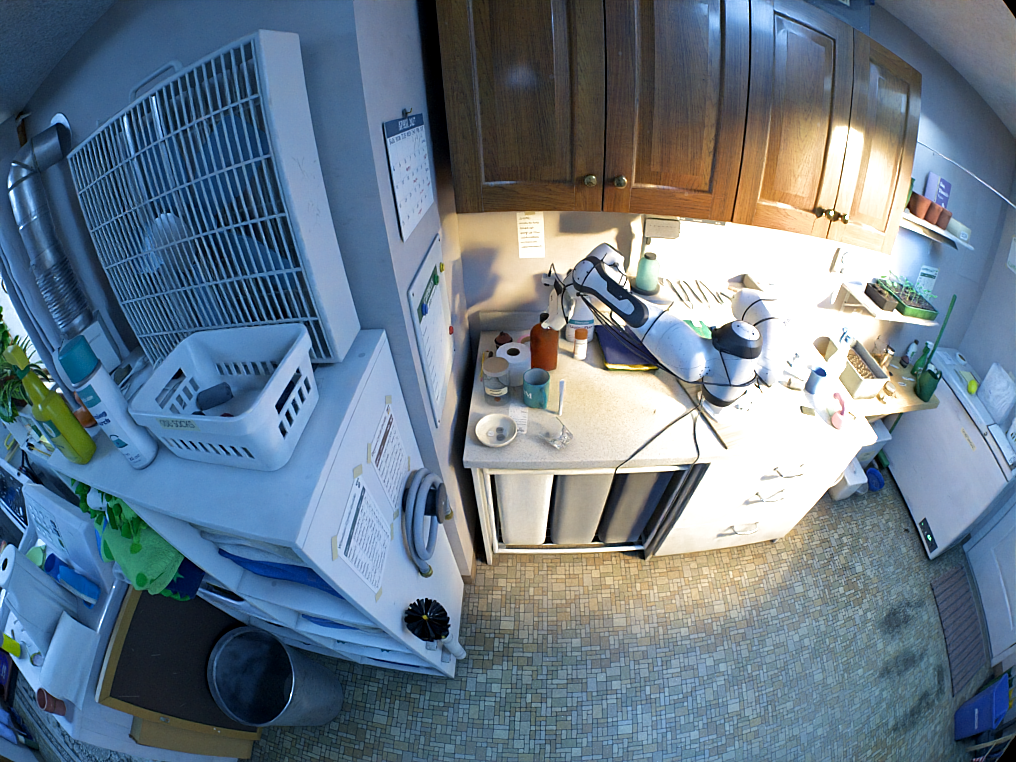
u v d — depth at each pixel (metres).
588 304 0.967
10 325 0.878
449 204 1.120
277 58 0.330
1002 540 0.626
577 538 1.550
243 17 0.338
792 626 1.172
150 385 0.455
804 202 0.793
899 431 1.549
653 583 1.495
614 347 1.337
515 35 0.639
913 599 0.973
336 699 1.099
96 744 0.282
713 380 0.785
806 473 1.098
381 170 0.553
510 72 0.700
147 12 0.270
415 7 0.609
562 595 1.508
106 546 0.500
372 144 0.506
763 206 0.826
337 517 0.502
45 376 0.696
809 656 1.031
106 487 0.431
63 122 0.355
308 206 0.476
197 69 0.301
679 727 0.977
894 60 0.391
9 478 0.689
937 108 0.536
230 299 0.655
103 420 0.390
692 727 0.963
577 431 1.109
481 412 1.193
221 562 0.658
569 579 1.563
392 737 1.045
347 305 0.627
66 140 0.390
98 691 0.386
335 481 0.506
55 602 0.452
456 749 1.015
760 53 0.559
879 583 1.146
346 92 0.446
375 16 0.429
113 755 0.547
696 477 1.140
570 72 0.693
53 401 0.391
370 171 0.530
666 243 1.252
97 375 0.370
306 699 0.891
